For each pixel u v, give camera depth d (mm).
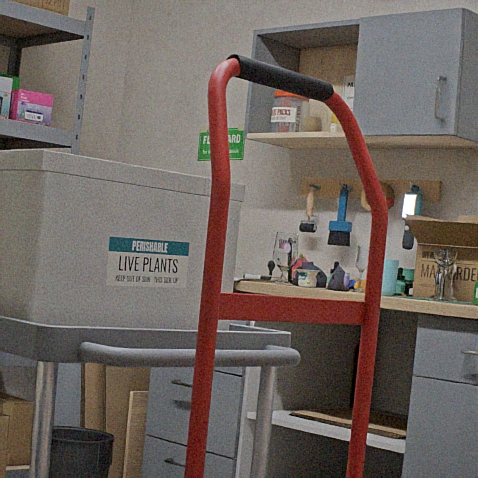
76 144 3838
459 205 3390
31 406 3806
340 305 1492
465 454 2616
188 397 3326
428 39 3186
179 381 3355
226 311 1321
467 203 3369
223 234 1286
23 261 1500
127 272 1616
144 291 1644
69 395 4062
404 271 3289
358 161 1546
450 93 3116
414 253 3497
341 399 3533
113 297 1598
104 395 3727
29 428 3803
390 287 2876
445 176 3436
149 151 4472
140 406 3691
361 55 3364
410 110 3214
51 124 4357
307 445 3413
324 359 3452
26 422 3792
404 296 2895
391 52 3281
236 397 3183
